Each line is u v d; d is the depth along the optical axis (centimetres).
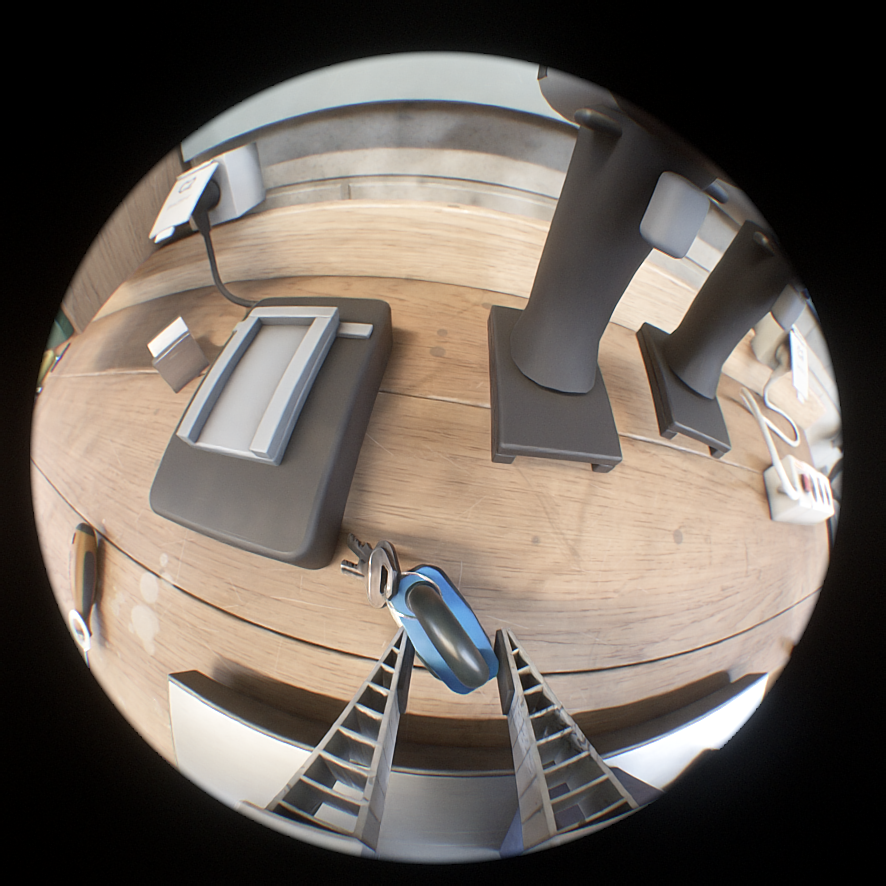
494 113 11.4
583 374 12.1
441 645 6.7
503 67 6.0
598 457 11.9
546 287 10.5
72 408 17.8
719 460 20.1
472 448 18.5
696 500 17.9
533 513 16.9
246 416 12.7
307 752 7.4
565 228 8.0
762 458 20.8
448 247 22.6
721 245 14.2
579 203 6.7
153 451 16.7
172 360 17.0
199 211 13.6
